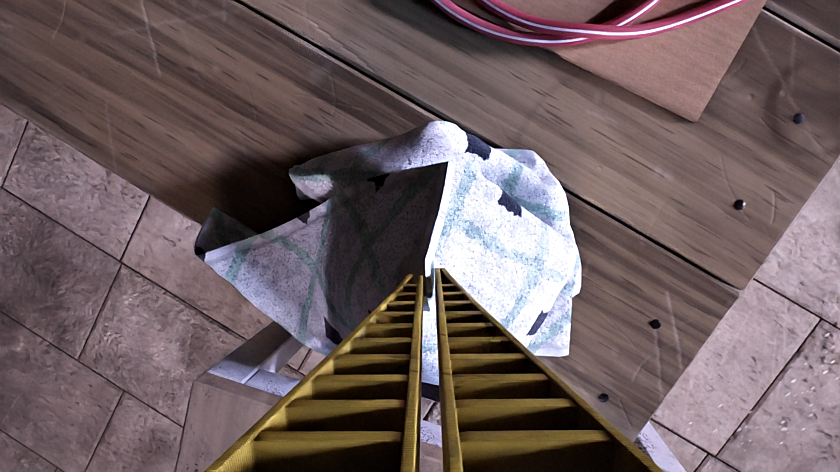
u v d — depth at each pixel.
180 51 0.289
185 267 1.243
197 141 0.295
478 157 0.254
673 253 0.285
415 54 0.273
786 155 0.256
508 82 0.269
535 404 0.072
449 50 0.271
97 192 1.247
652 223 0.269
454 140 0.247
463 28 0.268
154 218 1.236
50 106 0.304
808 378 1.091
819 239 1.052
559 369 0.286
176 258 1.243
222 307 1.244
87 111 0.302
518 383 0.080
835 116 0.251
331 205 0.242
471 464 0.064
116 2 0.290
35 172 1.262
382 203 0.199
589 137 0.267
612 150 0.267
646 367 0.279
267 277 0.281
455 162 0.214
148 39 0.291
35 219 1.279
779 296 1.079
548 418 0.072
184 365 1.279
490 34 0.259
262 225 0.297
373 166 0.221
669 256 0.270
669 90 0.256
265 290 0.282
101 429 1.336
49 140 1.245
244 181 0.295
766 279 1.075
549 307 0.246
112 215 1.250
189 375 1.280
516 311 0.230
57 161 1.250
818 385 1.090
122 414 1.321
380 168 0.217
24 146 1.256
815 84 0.250
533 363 0.087
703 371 1.117
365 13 0.274
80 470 1.362
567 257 0.241
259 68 0.285
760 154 0.258
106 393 1.319
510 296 0.224
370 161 0.225
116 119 0.300
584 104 0.266
